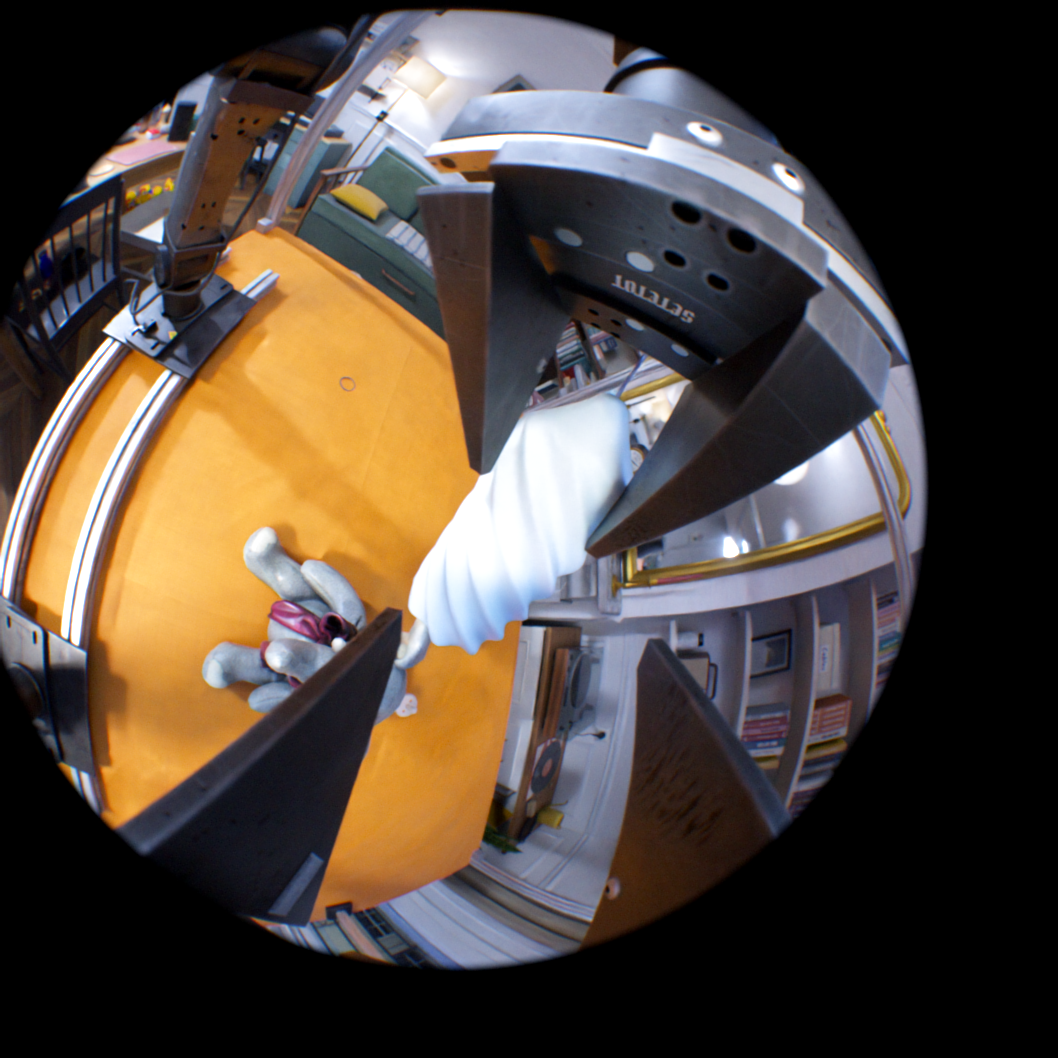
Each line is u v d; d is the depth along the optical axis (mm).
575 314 78
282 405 368
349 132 926
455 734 428
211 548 260
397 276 1636
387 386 527
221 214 121
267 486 333
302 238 1305
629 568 956
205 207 98
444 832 310
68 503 116
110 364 160
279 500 341
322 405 419
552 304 70
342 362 462
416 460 537
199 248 136
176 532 230
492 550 116
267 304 364
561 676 934
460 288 50
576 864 373
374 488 458
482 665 528
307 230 1252
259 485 325
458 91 618
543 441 102
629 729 838
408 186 1300
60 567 93
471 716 469
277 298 379
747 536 625
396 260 1512
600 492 94
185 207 83
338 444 427
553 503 100
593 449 92
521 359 77
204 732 168
